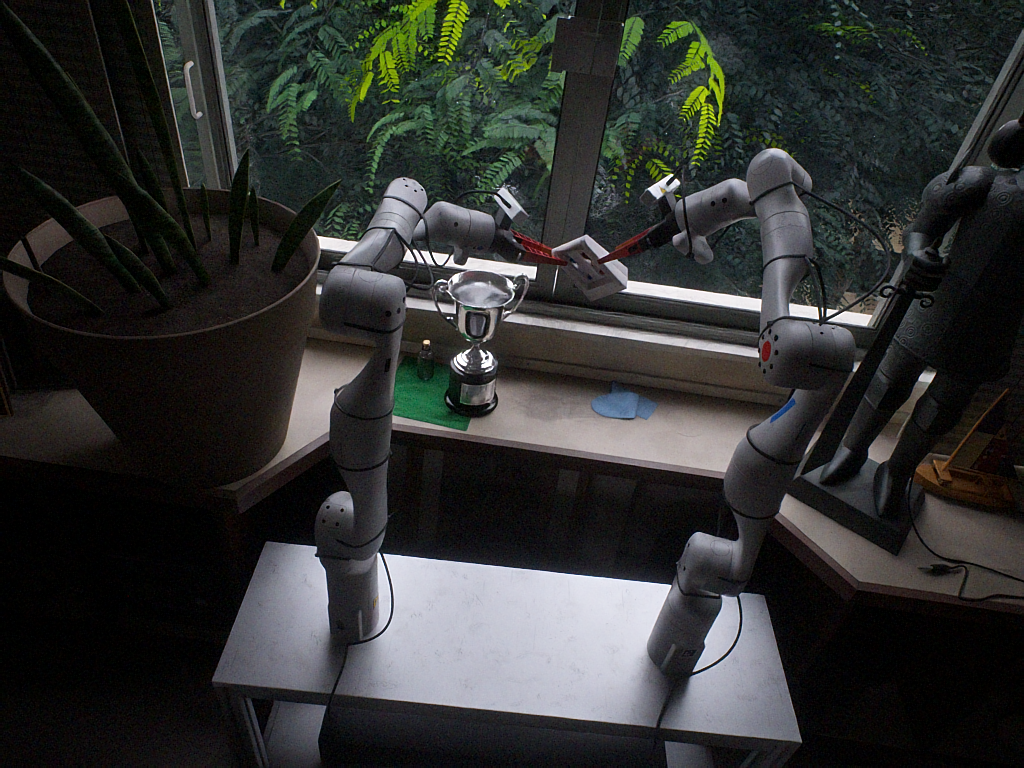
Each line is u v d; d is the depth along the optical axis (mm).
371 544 1148
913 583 1359
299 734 1618
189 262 1169
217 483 1357
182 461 1274
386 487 1137
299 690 1246
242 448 1307
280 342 1170
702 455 1573
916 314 1250
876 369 1294
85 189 1419
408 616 1376
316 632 1332
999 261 1111
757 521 1070
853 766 1833
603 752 1555
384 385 982
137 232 1230
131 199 1064
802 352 910
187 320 1121
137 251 1258
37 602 1863
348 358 1711
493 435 1557
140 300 1147
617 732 1281
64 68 1266
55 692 1780
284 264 1254
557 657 1341
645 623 1415
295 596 1385
